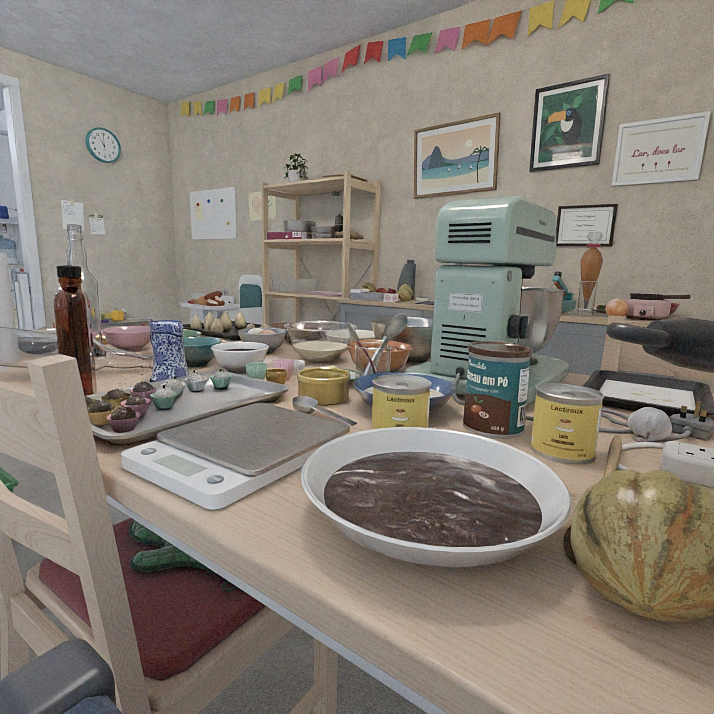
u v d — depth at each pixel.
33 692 0.250
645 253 2.059
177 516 0.409
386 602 0.307
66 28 2.760
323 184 2.744
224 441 0.515
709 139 1.882
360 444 0.499
